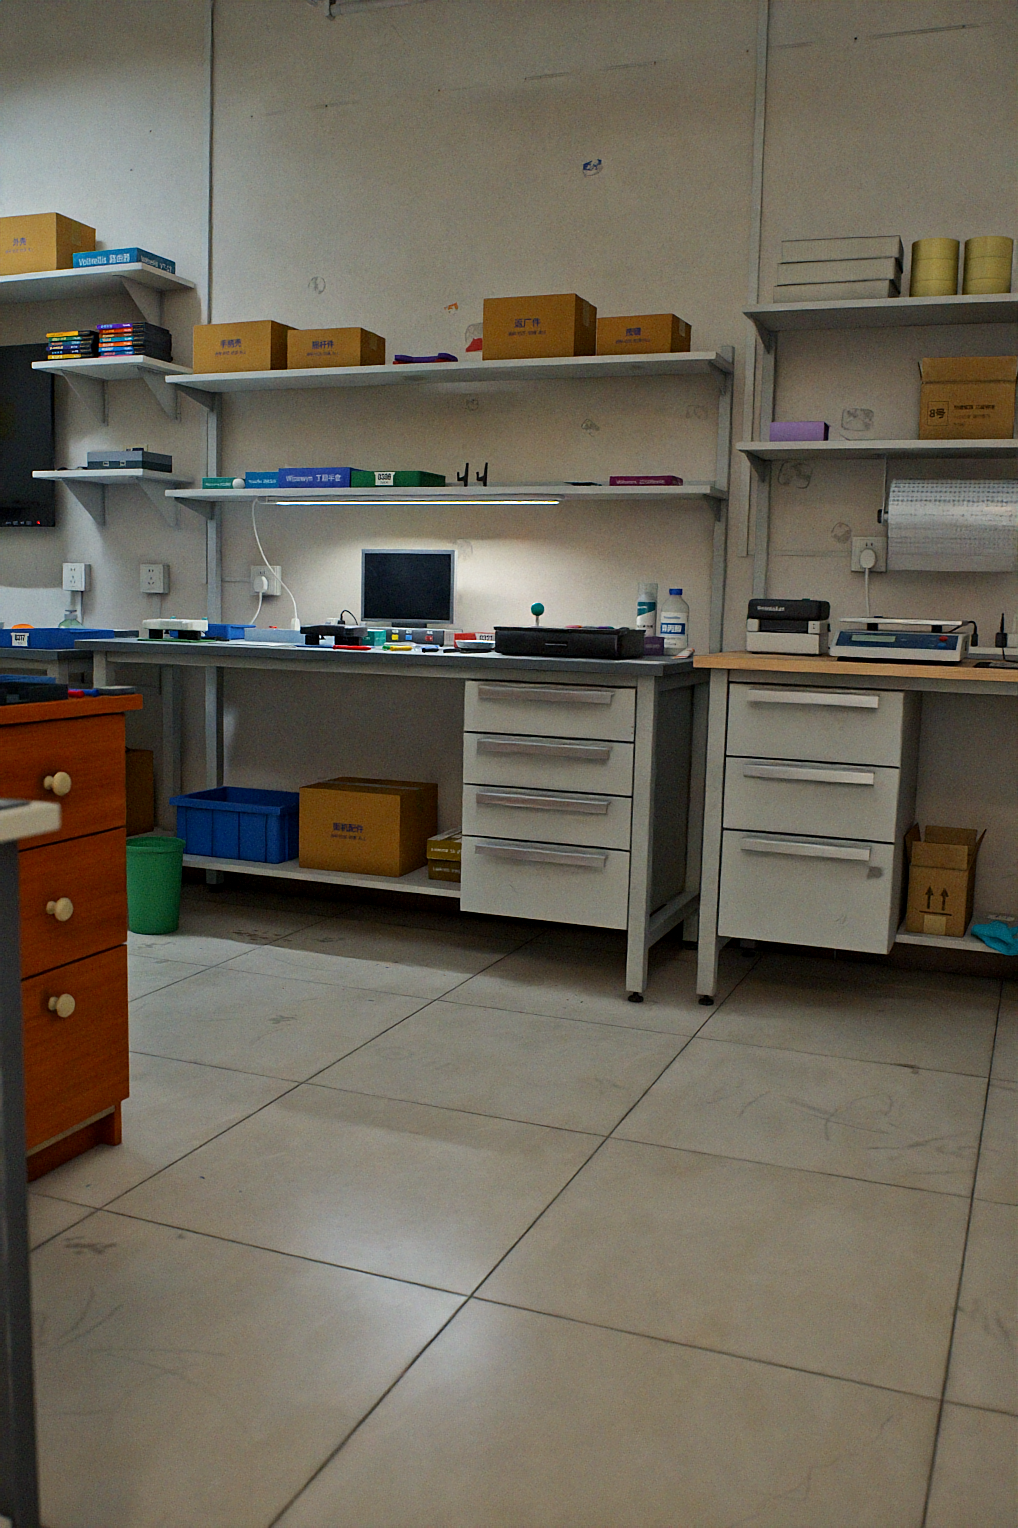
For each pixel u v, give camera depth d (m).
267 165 3.944
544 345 3.443
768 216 3.433
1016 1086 2.638
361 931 3.745
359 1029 2.900
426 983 3.260
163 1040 2.791
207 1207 2.036
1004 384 3.067
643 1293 1.815
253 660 3.435
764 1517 1.362
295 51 3.873
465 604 3.856
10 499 4.310
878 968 3.490
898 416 3.368
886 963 3.513
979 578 3.337
